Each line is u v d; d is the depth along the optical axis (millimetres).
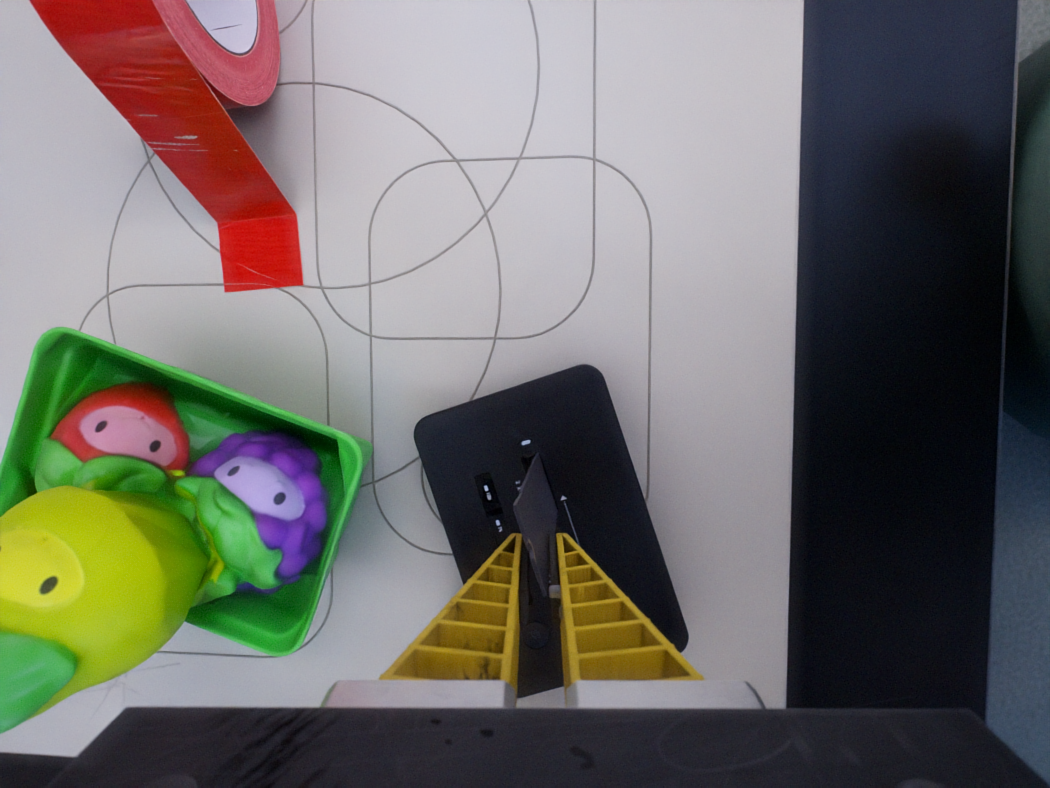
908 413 234
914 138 228
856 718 65
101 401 190
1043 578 289
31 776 280
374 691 83
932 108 227
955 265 229
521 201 219
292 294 229
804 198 233
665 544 221
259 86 206
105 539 145
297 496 184
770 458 216
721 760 59
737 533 218
